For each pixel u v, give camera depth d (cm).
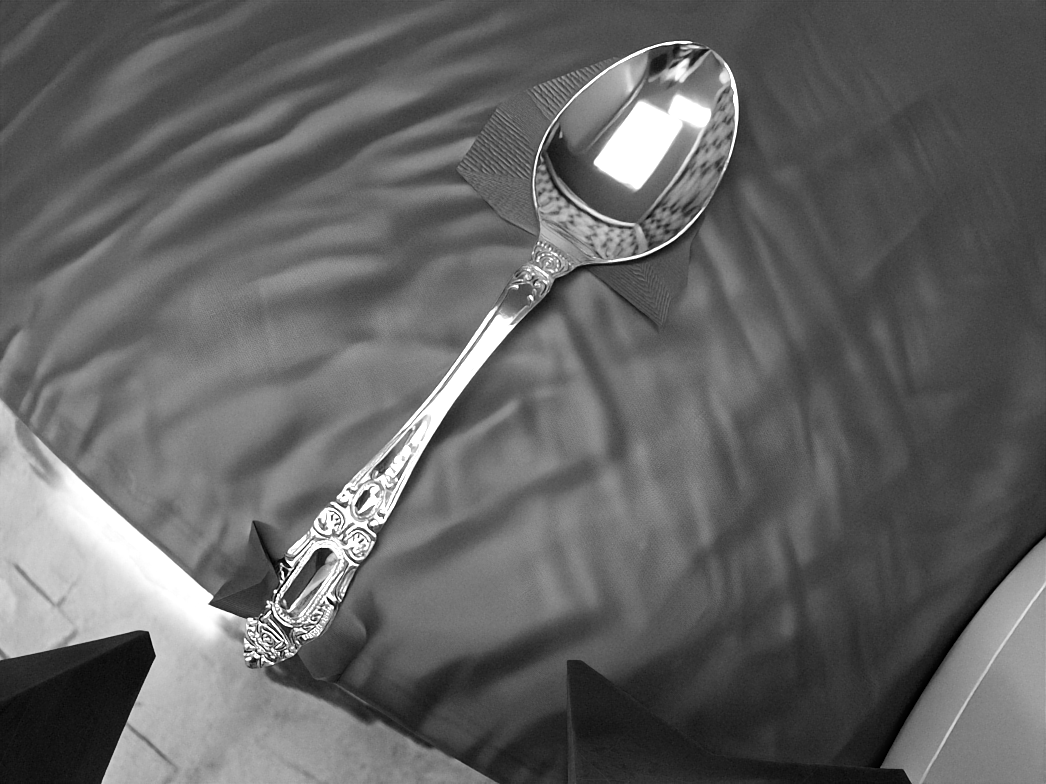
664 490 17.5
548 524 17.4
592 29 19.8
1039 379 17.8
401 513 17.4
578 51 19.7
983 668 13.8
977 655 14.5
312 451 17.4
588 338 18.2
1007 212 19.1
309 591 16.8
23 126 19.4
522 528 17.4
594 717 9.2
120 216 18.7
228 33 19.8
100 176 19.0
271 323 18.2
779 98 19.5
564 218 18.3
